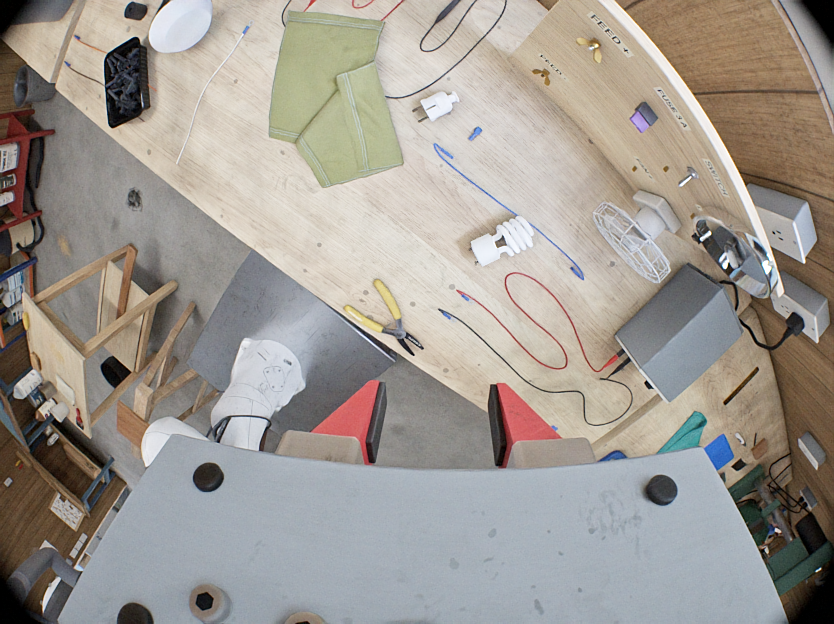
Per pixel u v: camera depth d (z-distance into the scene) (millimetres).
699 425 736
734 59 178
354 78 432
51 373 1070
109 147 1307
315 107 471
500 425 91
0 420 1825
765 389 672
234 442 527
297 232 576
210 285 1673
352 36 413
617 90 264
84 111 454
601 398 703
